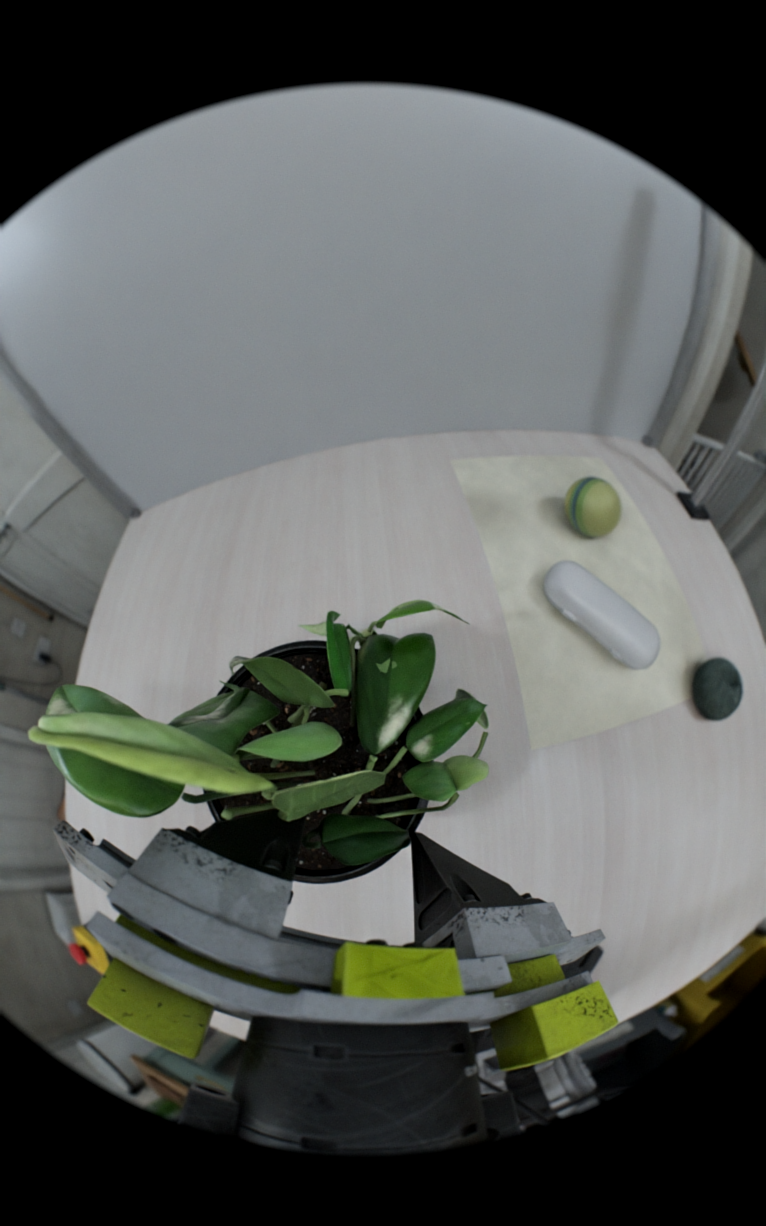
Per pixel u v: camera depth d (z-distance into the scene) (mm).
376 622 210
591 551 316
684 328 134
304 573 378
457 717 158
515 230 121
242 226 122
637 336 202
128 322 196
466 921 59
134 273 129
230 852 68
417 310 263
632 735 221
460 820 231
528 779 234
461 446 435
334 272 209
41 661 985
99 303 143
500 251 158
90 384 258
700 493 274
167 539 481
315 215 126
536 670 275
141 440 398
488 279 203
